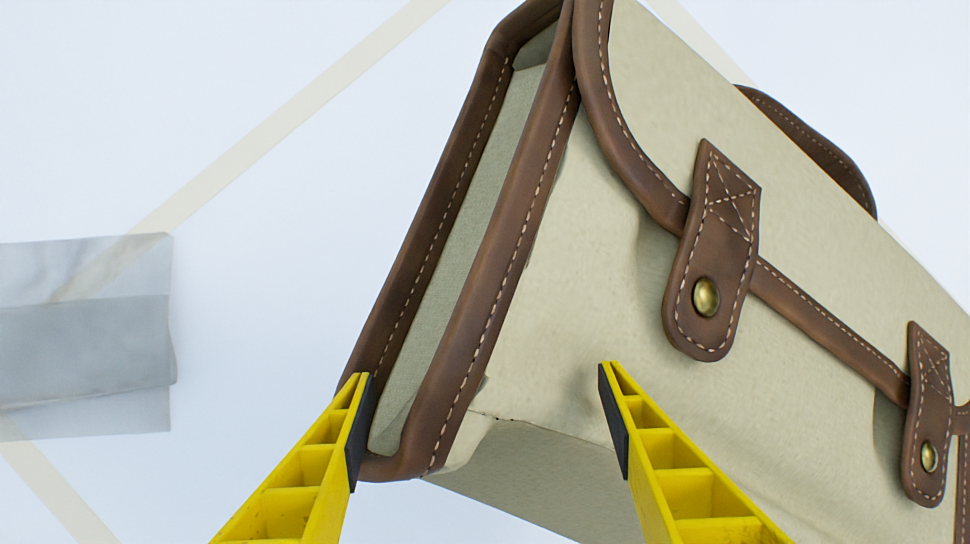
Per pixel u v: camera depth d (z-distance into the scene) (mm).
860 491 249
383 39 490
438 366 164
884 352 258
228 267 464
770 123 244
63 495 439
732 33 513
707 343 200
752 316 223
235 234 467
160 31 478
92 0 477
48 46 471
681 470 139
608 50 202
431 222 224
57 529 436
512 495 215
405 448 162
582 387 194
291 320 463
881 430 267
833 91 515
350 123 482
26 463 439
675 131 212
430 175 482
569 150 197
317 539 128
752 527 123
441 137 486
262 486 140
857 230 263
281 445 453
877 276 265
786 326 233
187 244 463
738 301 210
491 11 500
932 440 262
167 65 476
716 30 513
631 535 232
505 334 176
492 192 226
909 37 525
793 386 229
